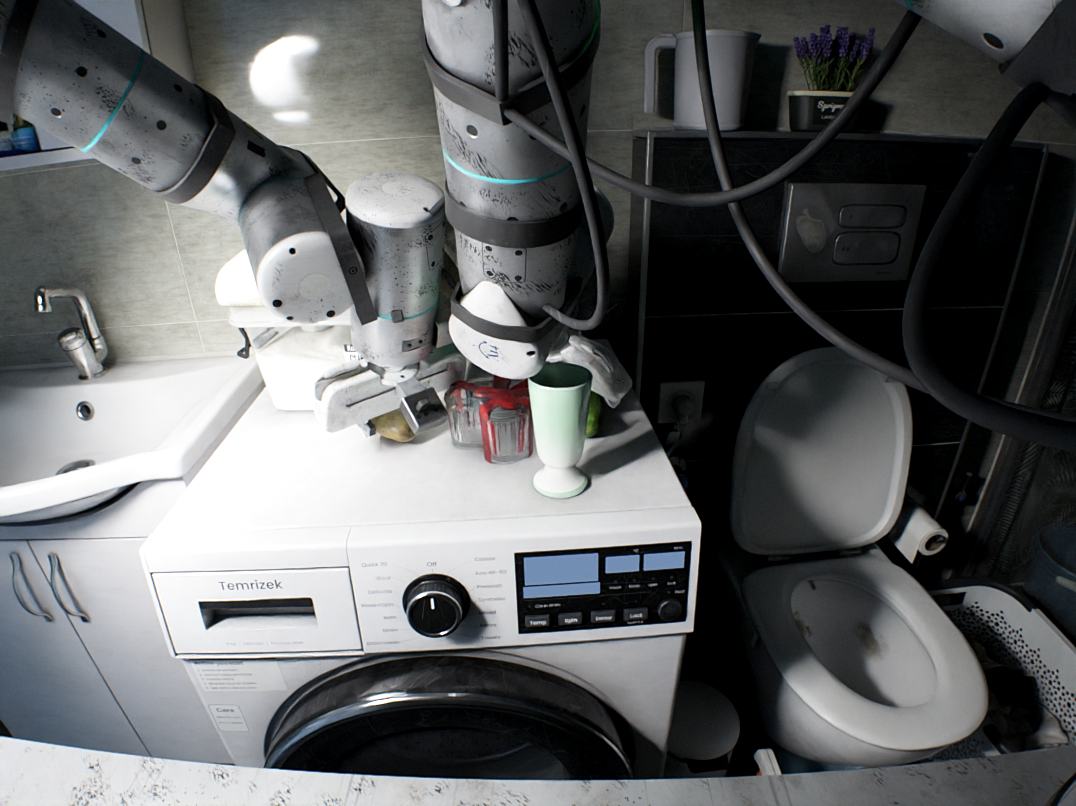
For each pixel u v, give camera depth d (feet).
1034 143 2.988
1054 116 3.262
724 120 2.862
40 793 1.106
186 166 1.612
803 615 3.852
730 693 4.460
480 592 2.054
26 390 3.316
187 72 2.865
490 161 1.219
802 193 3.031
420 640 2.103
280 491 2.261
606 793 1.141
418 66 3.022
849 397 3.509
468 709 2.037
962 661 2.945
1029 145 2.992
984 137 3.292
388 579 2.021
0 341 3.531
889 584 3.506
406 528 2.043
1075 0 0.446
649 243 3.158
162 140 1.534
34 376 3.477
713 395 3.600
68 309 3.474
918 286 0.537
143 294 3.469
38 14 1.226
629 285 3.564
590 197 0.972
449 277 2.046
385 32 2.936
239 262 2.500
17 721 3.481
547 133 1.063
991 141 0.534
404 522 2.079
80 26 1.313
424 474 2.348
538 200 1.316
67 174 3.121
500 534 2.004
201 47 2.897
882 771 1.136
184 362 3.584
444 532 2.019
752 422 3.483
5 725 3.500
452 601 1.965
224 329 3.605
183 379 3.394
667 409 3.591
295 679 2.191
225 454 2.524
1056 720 3.412
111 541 2.837
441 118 1.222
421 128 3.163
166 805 1.108
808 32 3.030
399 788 1.159
